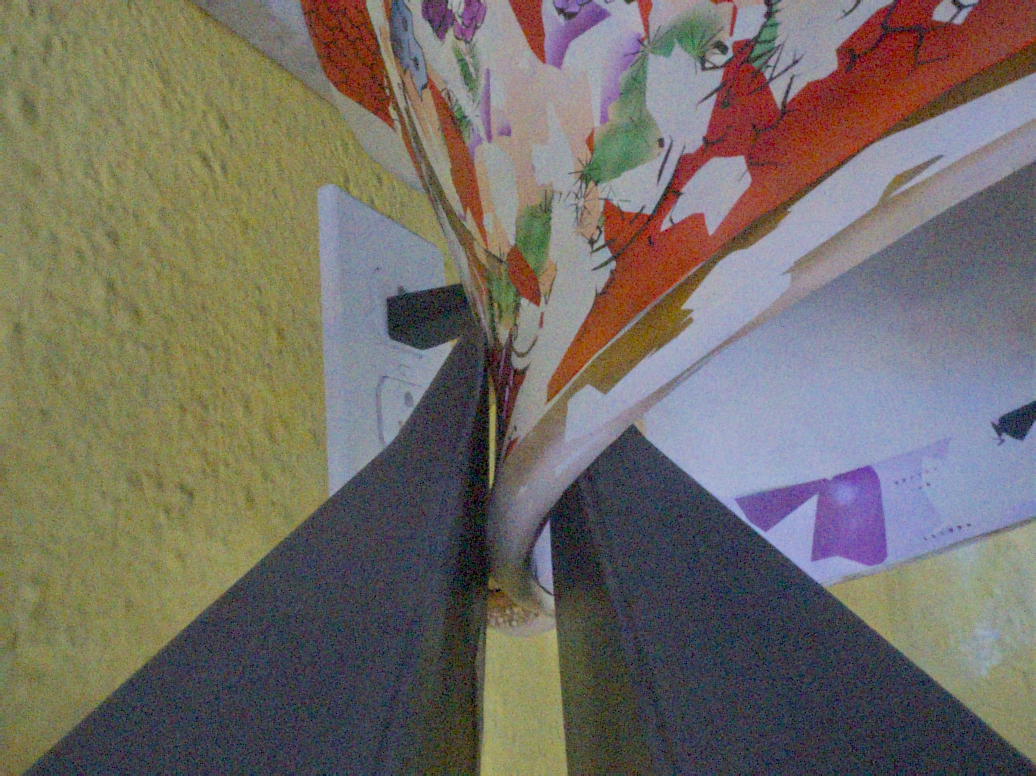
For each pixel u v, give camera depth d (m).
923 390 0.141
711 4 0.056
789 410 0.147
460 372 0.080
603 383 0.051
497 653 0.295
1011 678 0.372
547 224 0.068
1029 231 0.136
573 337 0.058
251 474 0.201
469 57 0.082
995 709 0.373
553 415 0.055
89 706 0.152
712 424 0.143
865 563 0.138
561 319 0.061
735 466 0.140
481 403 0.079
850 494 0.141
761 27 0.052
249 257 0.216
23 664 0.142
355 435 0.234
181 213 0.197
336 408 0.231
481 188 0.083
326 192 0.248
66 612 0.151
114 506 0.165
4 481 0.146
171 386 0.184
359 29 0.116
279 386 0.217
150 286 0.184
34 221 0.161
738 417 0.145
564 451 0.056
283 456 0.213
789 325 0.156
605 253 0.058
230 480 0.195
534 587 0.088
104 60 0.185
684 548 0.053
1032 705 0.366
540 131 0.071
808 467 0.142
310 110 0.255
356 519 0.057
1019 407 0.134
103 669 0.156
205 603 0.181
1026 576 0.376
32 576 0.147
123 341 0.175
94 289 0.171
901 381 0.143
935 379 0.141
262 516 0.202
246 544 0.195
